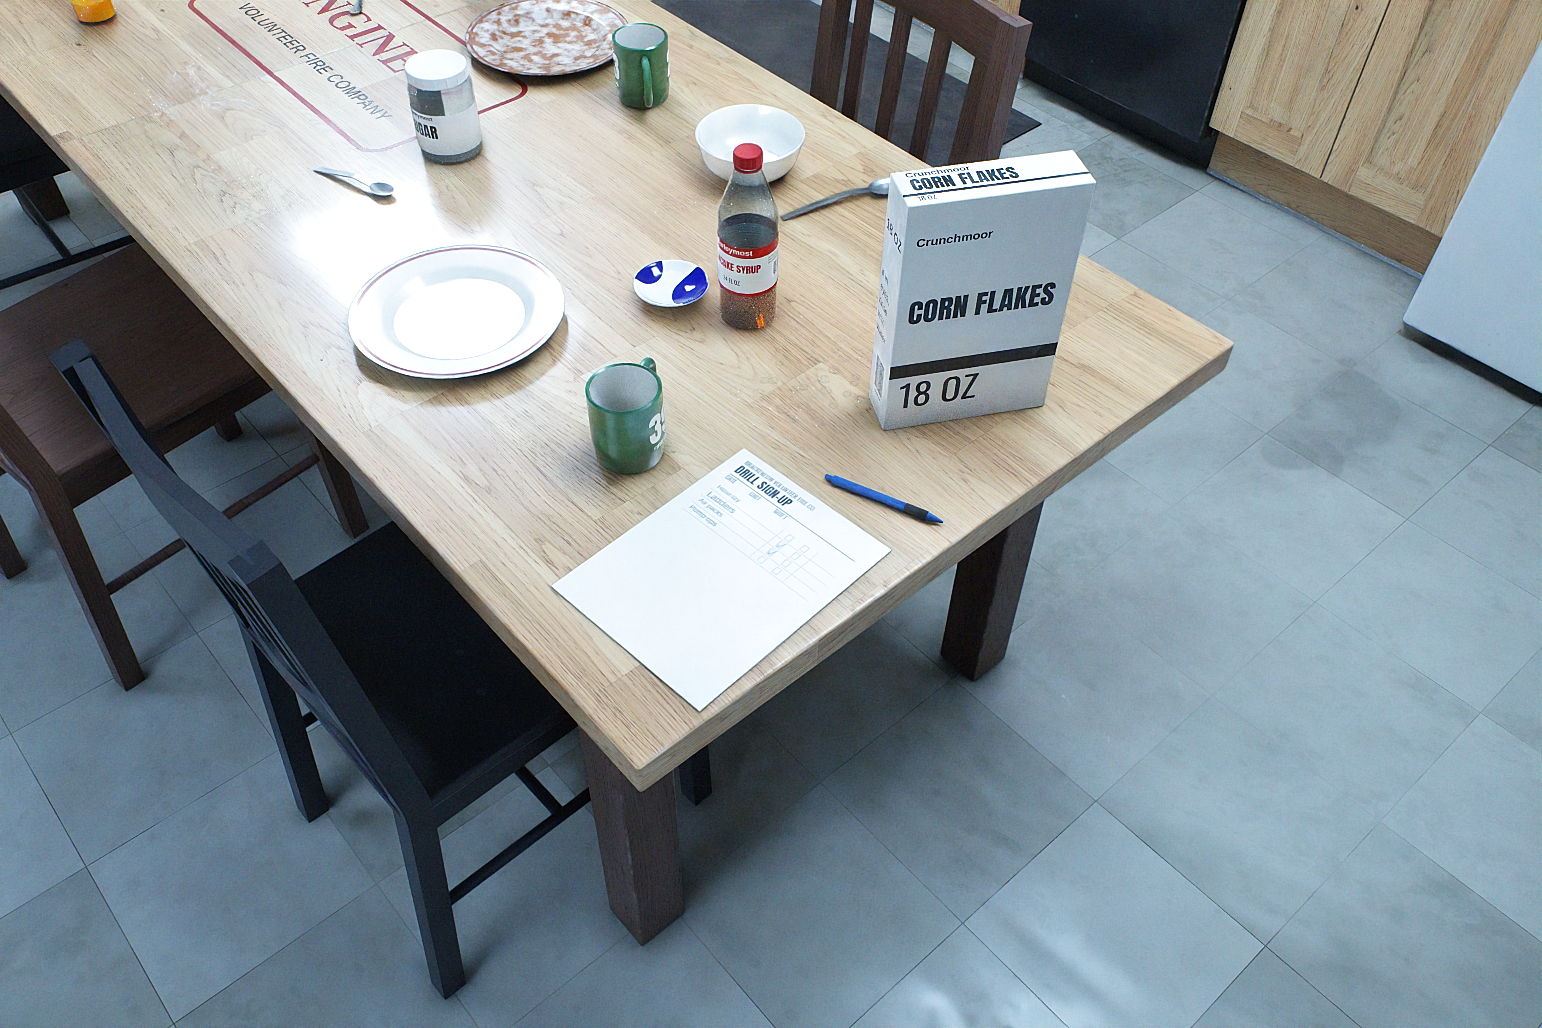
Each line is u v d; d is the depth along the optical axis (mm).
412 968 1795
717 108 1917
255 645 1655
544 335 1523
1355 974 1807
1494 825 1969
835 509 1363
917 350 1366
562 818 1728
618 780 1482
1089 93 3358
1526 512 2414
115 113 1881
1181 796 1994
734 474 1393
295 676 1433
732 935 1831
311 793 1907
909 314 1326
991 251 1290
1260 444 2531
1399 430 2562
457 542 1325
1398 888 1896
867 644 2185
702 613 1262
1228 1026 1755
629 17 2107
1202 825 1960
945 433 1445
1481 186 2465
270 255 1655
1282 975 1804
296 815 1954
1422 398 2628
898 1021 1752
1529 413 2600
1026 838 1941
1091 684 2135
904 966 1804
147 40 2028
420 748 1510
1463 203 2507
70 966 1794
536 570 1301
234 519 2364
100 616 1985
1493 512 2413
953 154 1981
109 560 2293
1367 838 1950
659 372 1510
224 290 1604
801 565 1306
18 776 1996
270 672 1702
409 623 1635
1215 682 2141
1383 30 2632
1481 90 2545
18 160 2372
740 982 1785
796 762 2025
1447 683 2146
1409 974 1808
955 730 2070
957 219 1250
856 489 1373
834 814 1964
